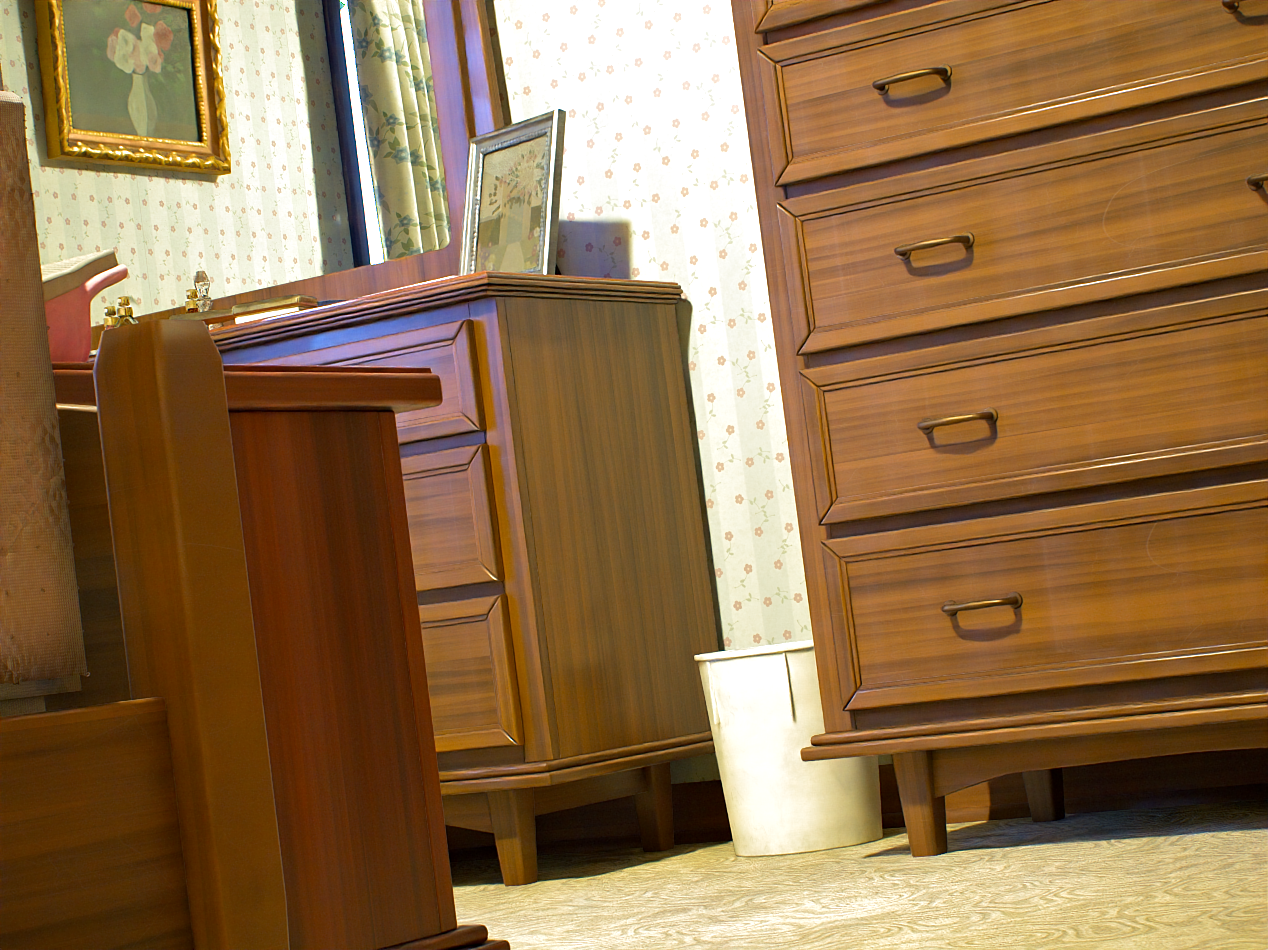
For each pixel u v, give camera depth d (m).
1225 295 3.224
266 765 1.489
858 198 3.471
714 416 4.158
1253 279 3.226
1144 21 3.274
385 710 2.011
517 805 3.811
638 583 3.982
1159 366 3.274
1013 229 3.368
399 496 2.056
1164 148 3.265
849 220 3.485
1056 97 3.335
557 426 3.869
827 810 3.764
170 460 1.463
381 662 2.015
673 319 4.151
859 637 3.491
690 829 4.181
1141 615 3.293
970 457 3.405
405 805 2.016
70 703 1.522
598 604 3.893
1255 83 3.219
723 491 4.152
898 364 3.447
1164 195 3.266
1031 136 3.368
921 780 3.482
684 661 4.053
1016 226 3.366
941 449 3.425
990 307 3.380
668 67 4.186
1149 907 2.682
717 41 4.140
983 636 3.401
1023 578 3.372
